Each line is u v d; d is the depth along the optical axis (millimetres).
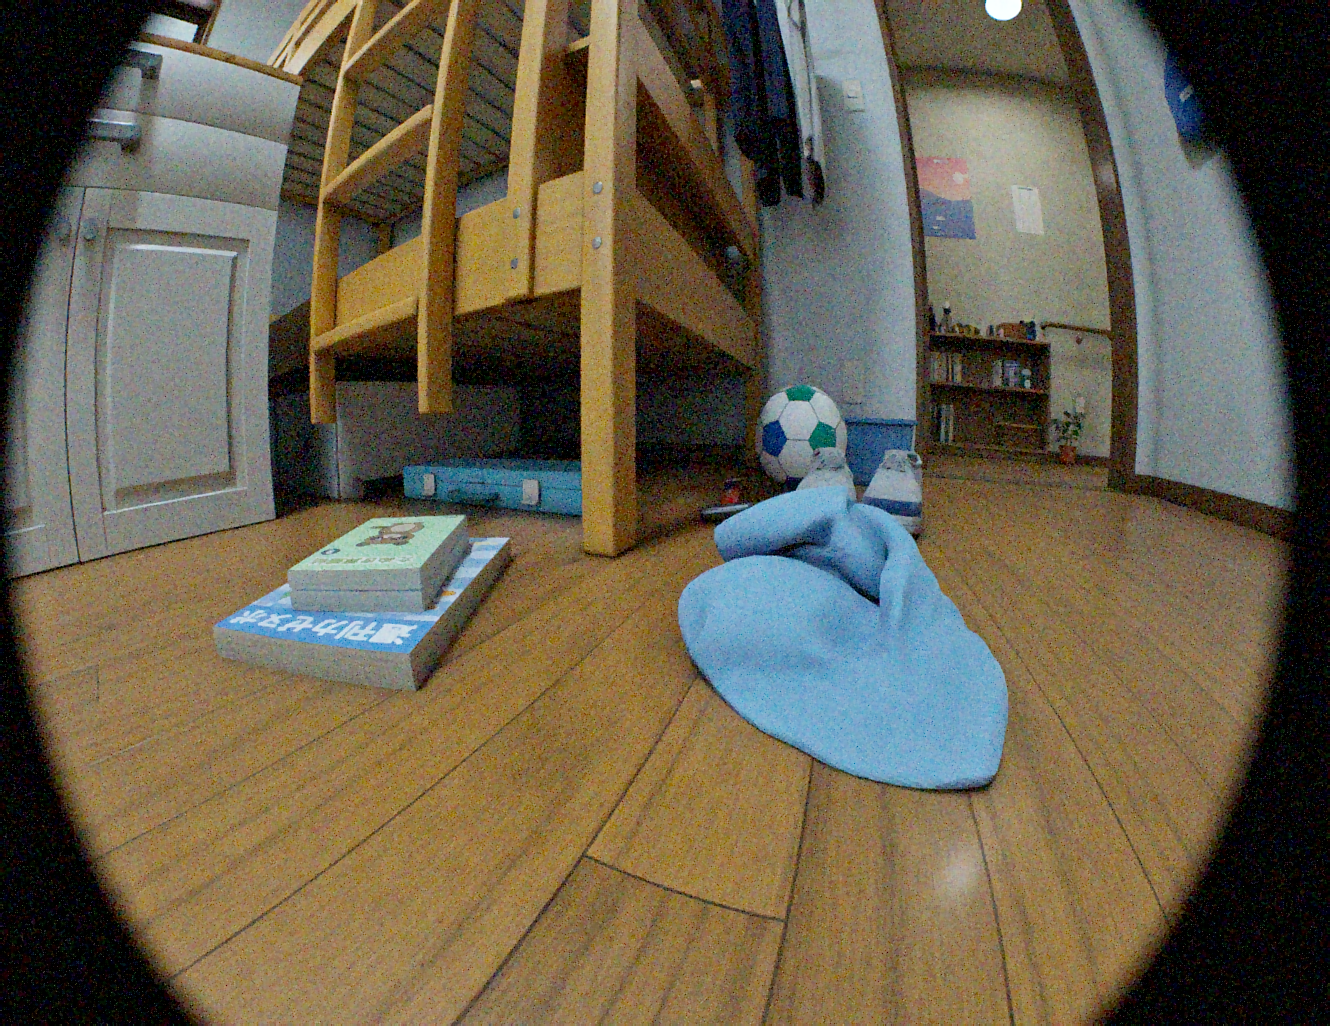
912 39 1784
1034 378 2031
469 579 347
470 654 276
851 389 1275
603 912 113
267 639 217
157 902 57
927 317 1256
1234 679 117
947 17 1508
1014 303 2056
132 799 86
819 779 169
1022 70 1630
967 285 2176
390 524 399
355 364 994
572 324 766
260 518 601
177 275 410
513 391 1345
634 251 489
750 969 92
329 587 263
